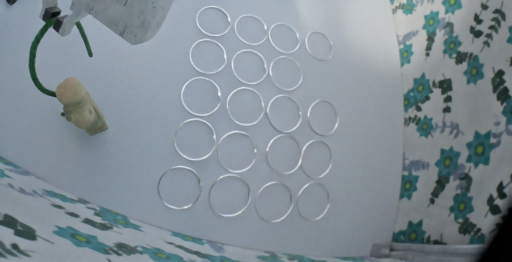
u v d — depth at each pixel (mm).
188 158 395
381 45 493
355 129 400
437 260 133
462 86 257
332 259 260
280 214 337
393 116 402
